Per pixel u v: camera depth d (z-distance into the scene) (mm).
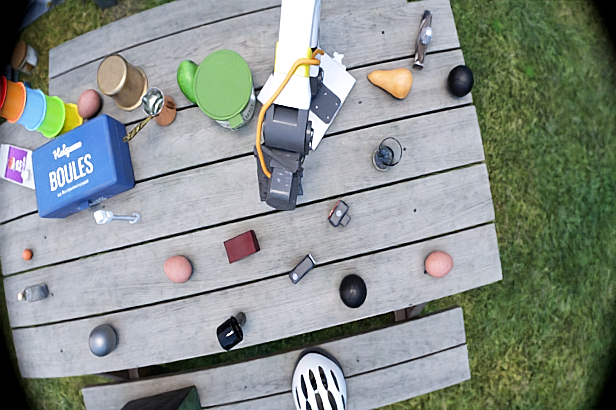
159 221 797
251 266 796
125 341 782
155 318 786
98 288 787
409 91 822
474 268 803
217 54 703
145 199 799
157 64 817
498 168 1567
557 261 1550
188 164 805
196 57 819
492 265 804
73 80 1114
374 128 816
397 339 1088
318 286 796
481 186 813
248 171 806
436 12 834
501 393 1515
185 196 801
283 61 427
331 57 823
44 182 706
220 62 702
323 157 810
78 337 780
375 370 1088
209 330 787
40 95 660
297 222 802
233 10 1134
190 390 1028
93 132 713
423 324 1091
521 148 1562
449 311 1095
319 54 645
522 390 1508
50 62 1117
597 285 1541
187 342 785
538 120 1583
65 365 775
